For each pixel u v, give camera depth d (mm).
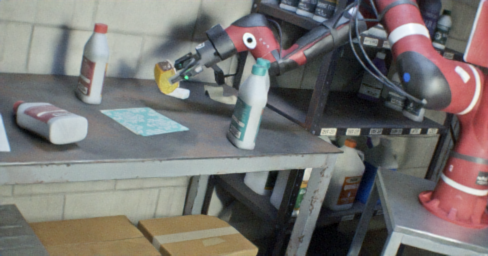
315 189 1821
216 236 1989
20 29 1710
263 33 1705
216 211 2543
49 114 1273
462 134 1456
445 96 1373
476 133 1419
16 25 1697
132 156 1352
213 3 2109
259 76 1561
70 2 1776
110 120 1547
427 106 1395
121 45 1949
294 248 1894
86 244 1689
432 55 1388
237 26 1707
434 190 1514
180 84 2089
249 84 1562
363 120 2259
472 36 1347
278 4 2294
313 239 2894
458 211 1442
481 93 1414
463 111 1441
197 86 2121
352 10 1565
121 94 1797
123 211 2235
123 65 1985
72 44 1838
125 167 1344
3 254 1461
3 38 1687
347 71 2701
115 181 2160
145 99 1809
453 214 1433
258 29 1704
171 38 2064
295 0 2122
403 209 1436
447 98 1379
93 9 1837
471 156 1415
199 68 1680
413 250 3274
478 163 1411
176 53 2099
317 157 1753
